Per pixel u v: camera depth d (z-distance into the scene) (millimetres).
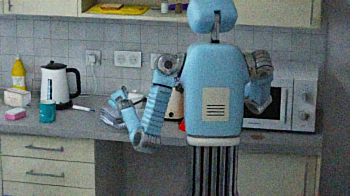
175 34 4478
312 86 3972
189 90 3363
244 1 4048
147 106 3415
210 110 3369
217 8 3361
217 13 3370
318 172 3933
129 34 4524
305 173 3900
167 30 4480
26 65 4679
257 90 3579
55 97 4346
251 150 3922
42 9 4244
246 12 4060
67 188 4192
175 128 4101
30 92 4679
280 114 4037
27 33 4629
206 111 3370
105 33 4547
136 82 4588
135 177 4747
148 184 4744
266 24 4058
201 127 3390
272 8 4032
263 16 4050
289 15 4026
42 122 4158
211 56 3328
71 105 4411
